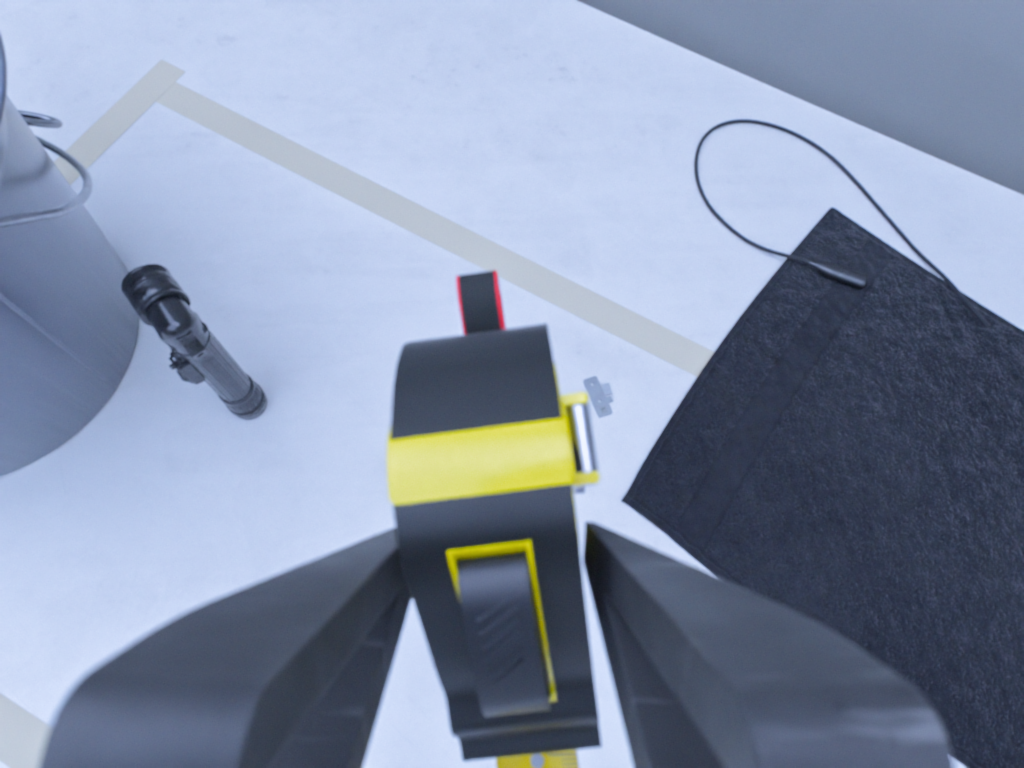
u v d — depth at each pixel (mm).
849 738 66
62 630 448
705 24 781
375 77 638
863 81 740
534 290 561
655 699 108
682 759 100
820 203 610
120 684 68
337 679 110
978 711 455
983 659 467
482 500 111
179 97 616
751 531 492
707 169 618
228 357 437
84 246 443
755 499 501
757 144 631
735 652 78
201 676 70
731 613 90
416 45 655
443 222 582
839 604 476
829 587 480
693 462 509
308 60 641
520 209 591
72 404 469
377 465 500
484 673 115
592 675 132
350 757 100
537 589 117
